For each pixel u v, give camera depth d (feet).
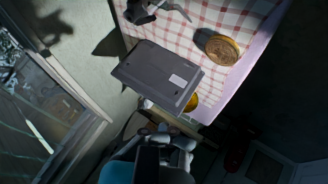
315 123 4.316
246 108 6.399
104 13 1.504
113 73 1.340
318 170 5.097
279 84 4.351
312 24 2.502
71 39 1.326
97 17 1.456
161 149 0.545
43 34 1.055
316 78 3.284
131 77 1.290
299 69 3.506
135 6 0.703
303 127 4.877
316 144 4.954
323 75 3.070
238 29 0.836
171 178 0.347
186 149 0.497
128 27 1.475
